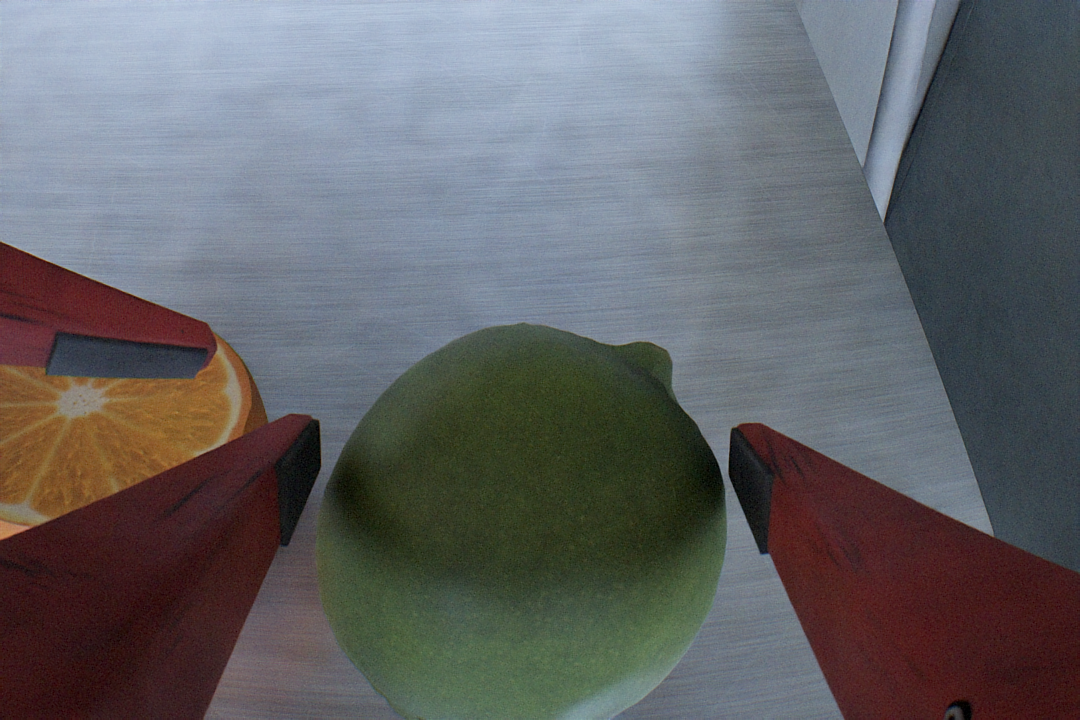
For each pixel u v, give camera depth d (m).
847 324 0.316
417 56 0.410
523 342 0.136
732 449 0.136
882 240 0.345
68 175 0.342
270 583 0.232
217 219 0.334
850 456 0.277
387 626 0.107
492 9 0.438
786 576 0.105
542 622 0.105
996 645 0.063
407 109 0.385
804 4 0.707
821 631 0.089
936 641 0.066
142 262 0.316
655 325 0.313
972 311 0.698
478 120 0.383
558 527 0.111
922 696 0.062
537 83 0.402
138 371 0.121
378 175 0.357
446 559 0.108
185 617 0.072
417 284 0.320
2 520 0.161
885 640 0.072
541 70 0.408
